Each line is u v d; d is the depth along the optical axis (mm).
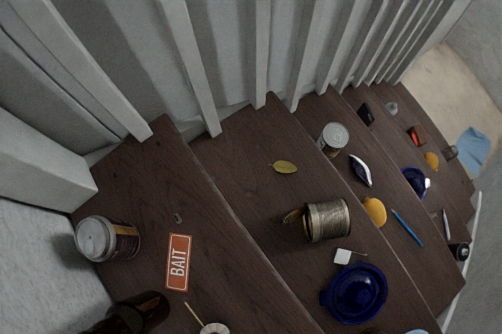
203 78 445
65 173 372
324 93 913
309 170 664
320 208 567
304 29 513
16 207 316
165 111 574
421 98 1720
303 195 651
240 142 682
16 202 322
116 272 437
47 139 362
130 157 485
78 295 350
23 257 274
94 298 387
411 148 1059
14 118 277
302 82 722
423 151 1246
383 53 984
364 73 1008
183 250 446
